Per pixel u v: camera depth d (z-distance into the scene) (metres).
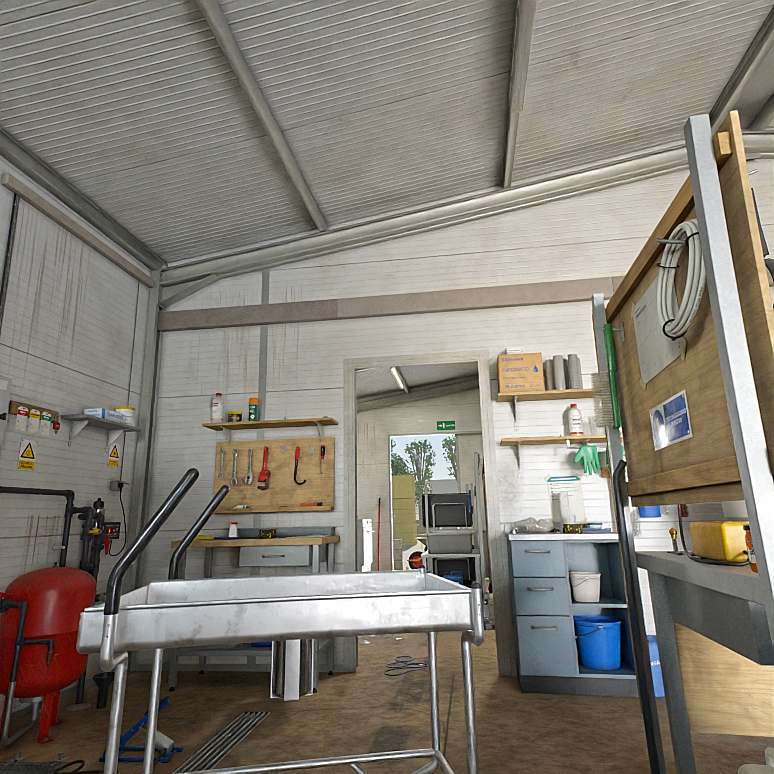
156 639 1.267
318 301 4.293
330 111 3.325
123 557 1.259
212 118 3.231
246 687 3.432
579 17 3.007
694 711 1.489
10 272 3.120
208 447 4.216
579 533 3.288
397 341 4.187
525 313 4.089
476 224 4.311
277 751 2.475
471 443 9.750
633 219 4.132
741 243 0.916
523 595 3.268
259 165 3.673
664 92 3.686
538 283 4.062
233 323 4.358
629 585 1.447
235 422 3.995
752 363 0.900
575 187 4.121
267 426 4.101
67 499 3.357
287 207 4.163
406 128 3.571
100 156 3.378
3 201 3.108
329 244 4.318
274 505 4.006
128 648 1.260
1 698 2.941
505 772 2.231
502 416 3.940
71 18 2.563
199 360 4.396
